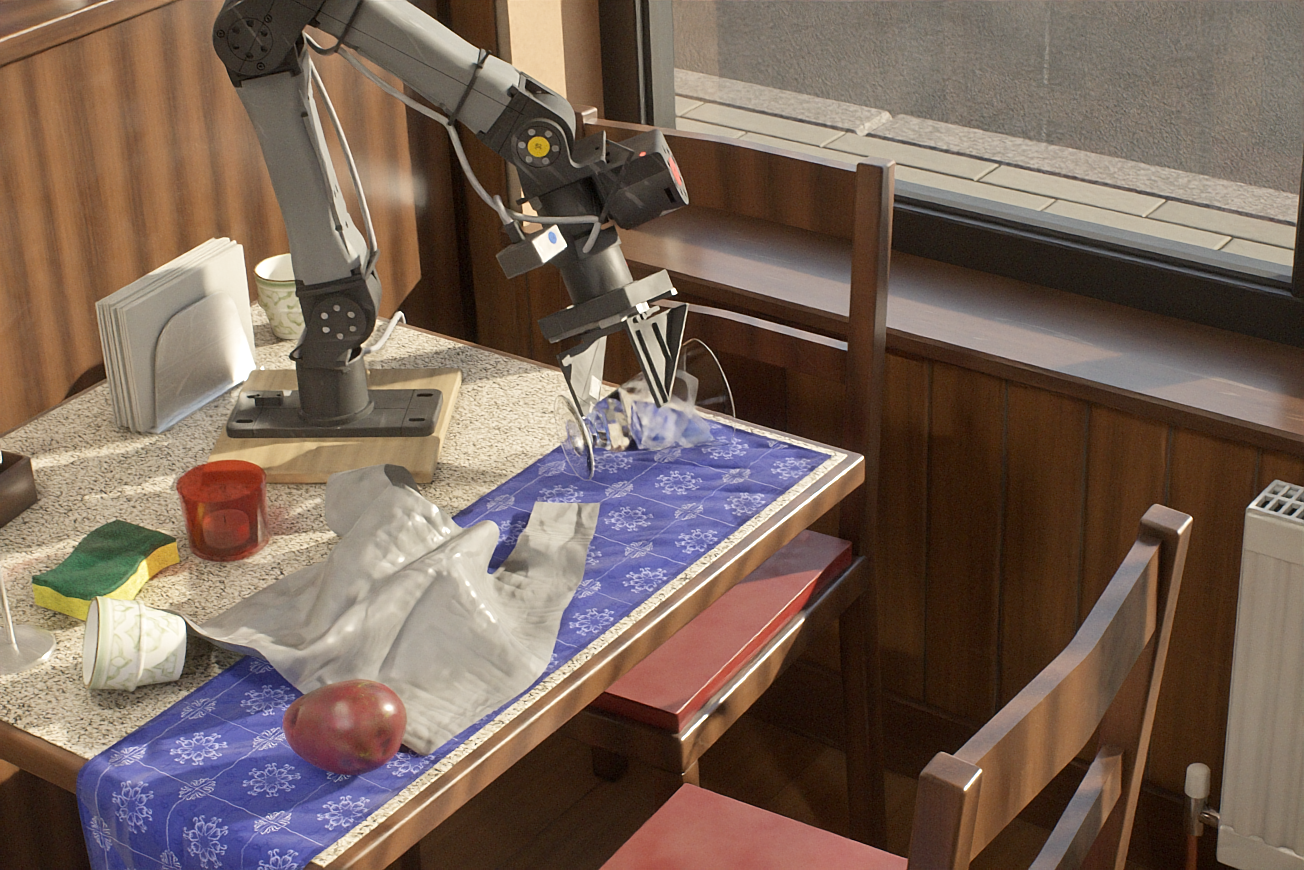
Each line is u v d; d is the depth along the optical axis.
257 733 1.745
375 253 2.110
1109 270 2.637
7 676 1.830
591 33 2.936
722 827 2.072
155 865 1.695
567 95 2.929
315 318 2.072
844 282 2.734
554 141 1.994
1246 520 2.325
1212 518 2.488
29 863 2.625
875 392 2.447
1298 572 2.312
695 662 2.302
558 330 2.058
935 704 2.833
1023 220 2.711
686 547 1.951
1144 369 2.504
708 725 2.273
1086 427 2.542
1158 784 2.675
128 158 2.483
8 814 2.581
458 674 1.784
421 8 2.792
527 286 2.973
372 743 1.652
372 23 1.959
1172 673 2.601
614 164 2.021
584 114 2.523
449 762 1.703
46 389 2.472
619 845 2.801
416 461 2.079
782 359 2.501
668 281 2.062
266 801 1.671
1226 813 2.490
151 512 2.047
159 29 2.473
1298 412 2.404
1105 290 2.651
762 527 1.978
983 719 2.796
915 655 2.821
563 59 2.904
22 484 2.048
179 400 2.197
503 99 1.985
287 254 2.358
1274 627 2.360
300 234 2.047
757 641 2.345
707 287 2.756
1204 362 2.512
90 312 2.495
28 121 2.365
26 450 2.159
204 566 1.962
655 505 2.014
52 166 2.404
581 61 2.934
